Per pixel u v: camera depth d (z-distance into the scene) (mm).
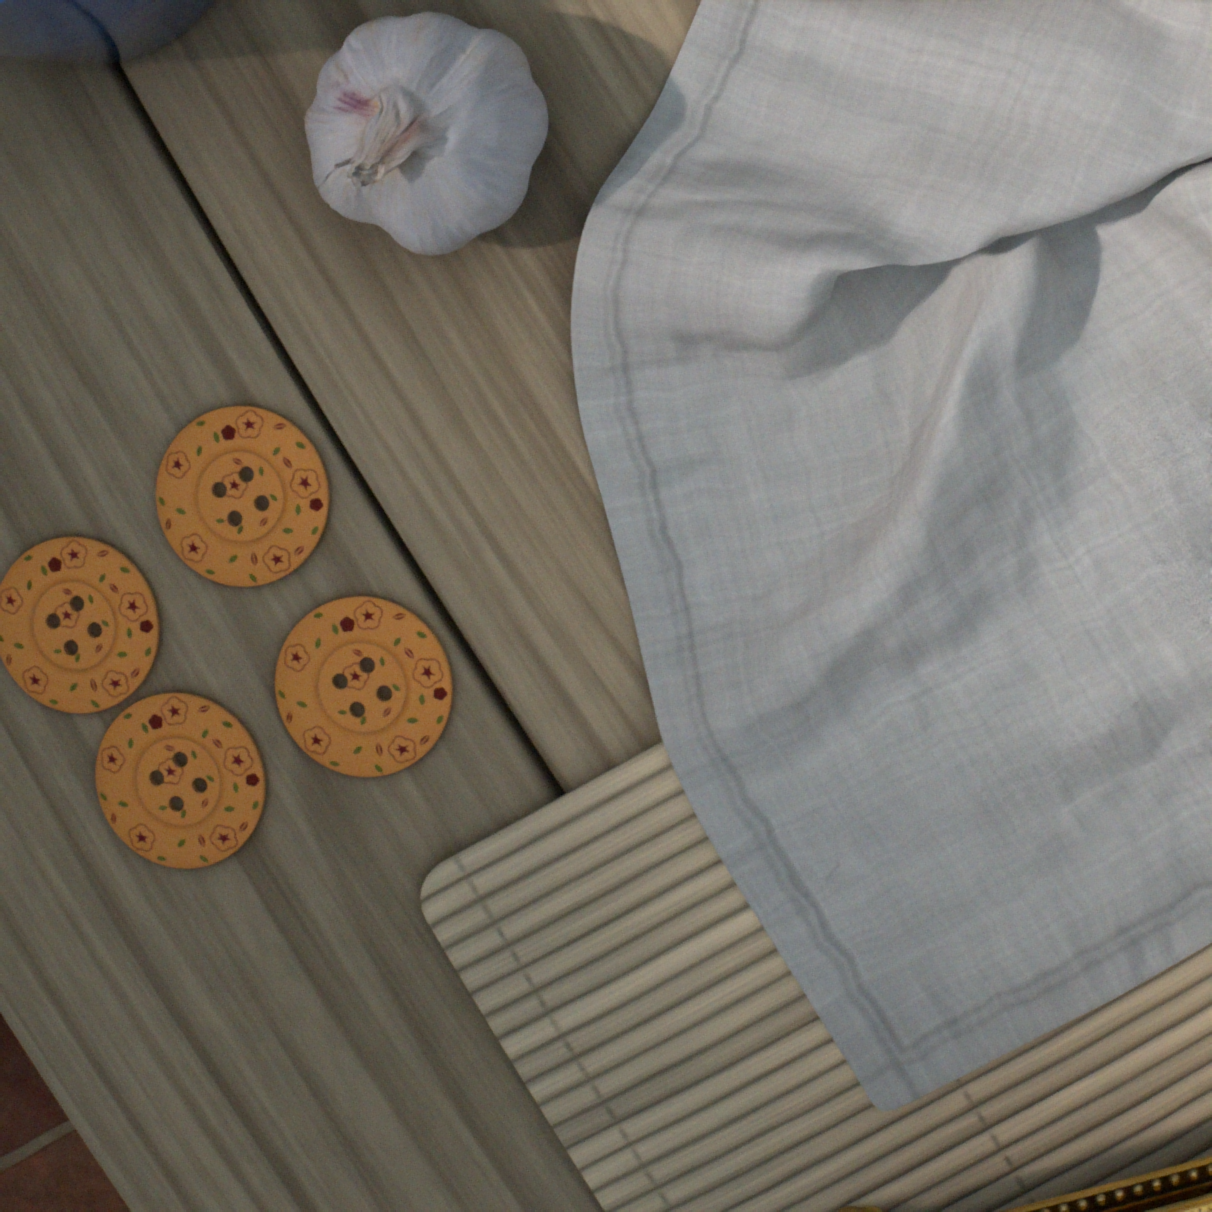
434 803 454
